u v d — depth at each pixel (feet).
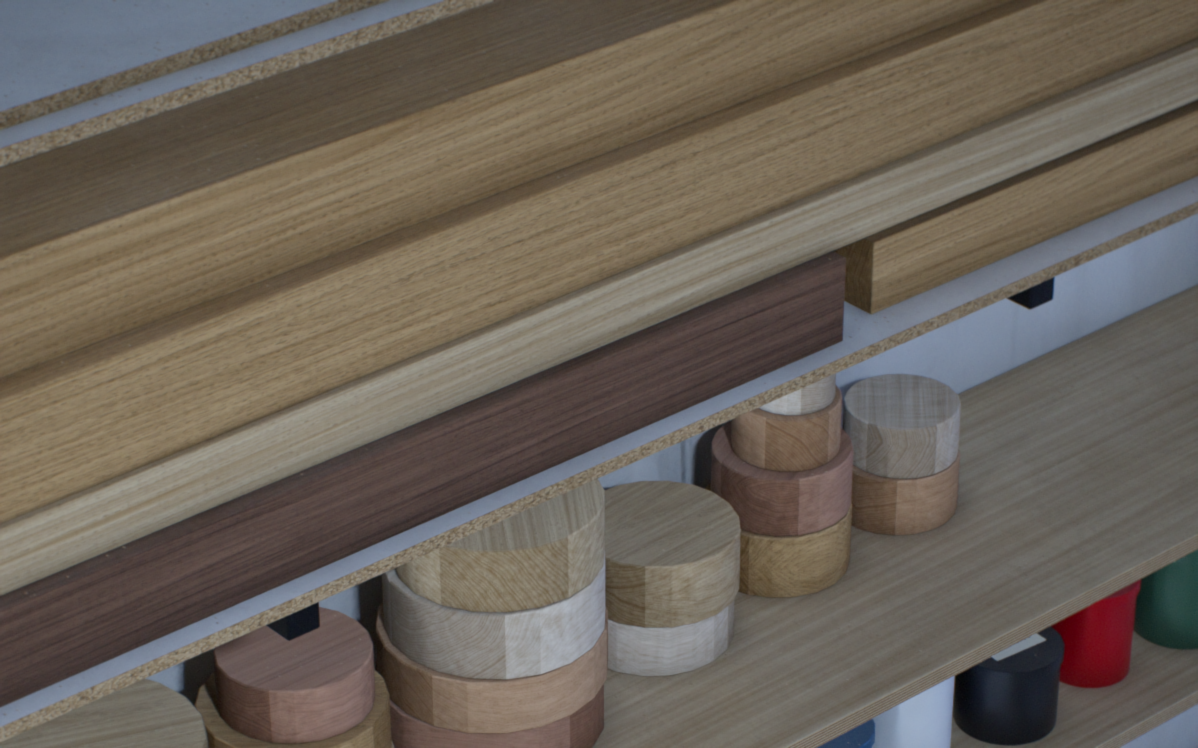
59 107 7.173
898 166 9.359
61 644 7.997
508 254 8.554
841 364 9.338
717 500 10.270
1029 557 10.699
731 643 10.305
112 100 7.218
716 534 10.109
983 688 11.575
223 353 8.067
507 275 8.580
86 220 7.802
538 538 9.393
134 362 7.900
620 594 10.036
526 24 8.713
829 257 9.276
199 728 8.939
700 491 10.315
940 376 11.478
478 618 9.436
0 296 7.682
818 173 9.197
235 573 8.269
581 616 9.566
